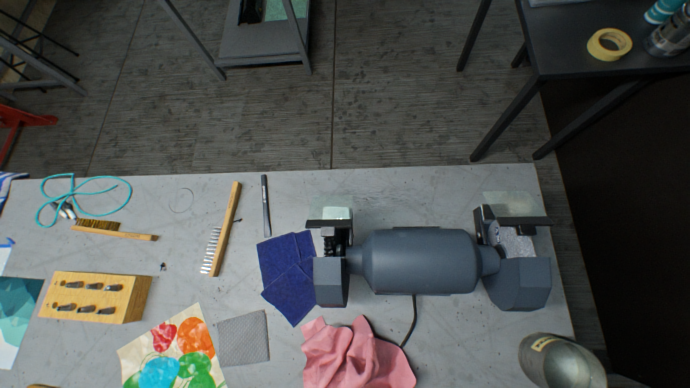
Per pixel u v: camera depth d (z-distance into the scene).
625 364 1.135
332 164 1.729
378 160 1.704
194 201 0.748
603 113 1.143
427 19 2.026
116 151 1.940
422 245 0.459
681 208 0.913
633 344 1.097
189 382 0.605
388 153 1.712
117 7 2.451
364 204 0.694
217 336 0.630
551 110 1.561
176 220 0.736
